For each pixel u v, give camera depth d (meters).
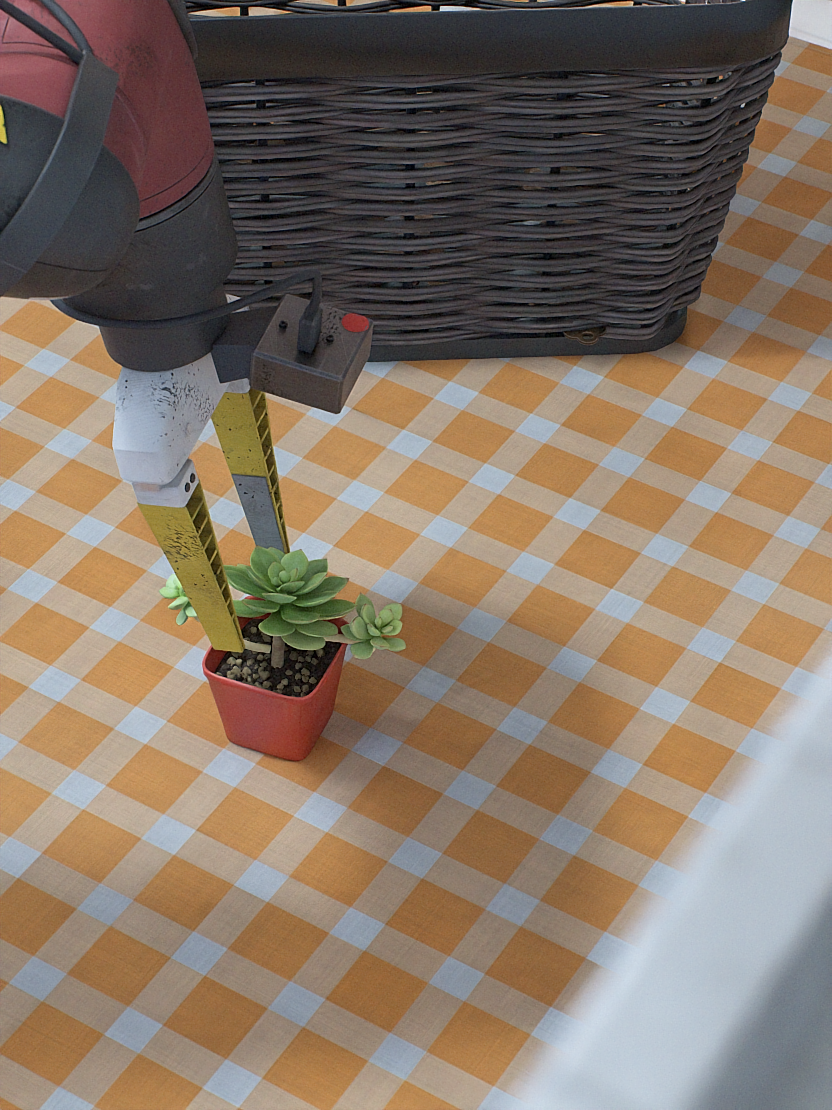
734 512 1.422
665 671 1.334
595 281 1.471
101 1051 1.162
